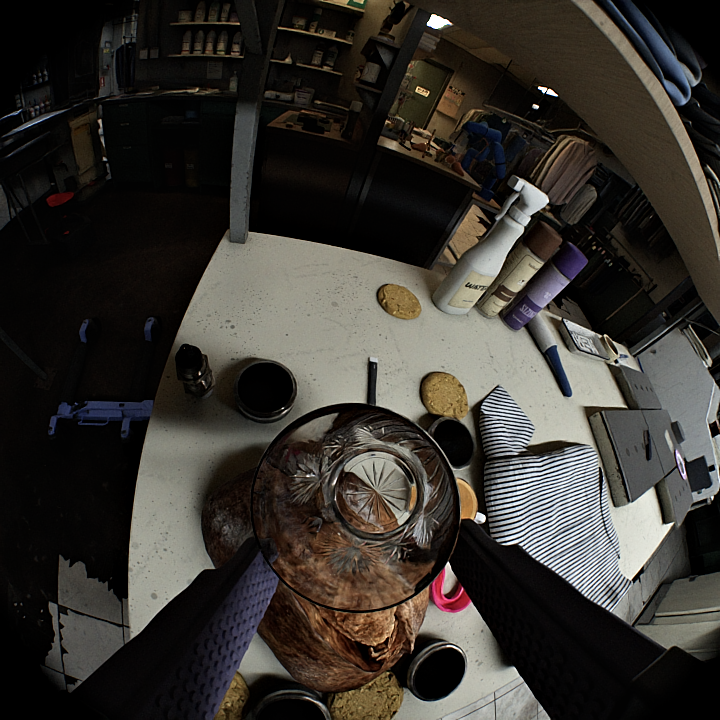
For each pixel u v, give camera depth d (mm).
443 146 4621
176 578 174
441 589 242
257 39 156
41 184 991
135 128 1214
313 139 1176
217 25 919
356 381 368
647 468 455
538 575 51
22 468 546
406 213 1648
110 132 1138
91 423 739
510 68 2917
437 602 226
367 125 1230
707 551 1401
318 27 1162
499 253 409
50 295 955
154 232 1500
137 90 1100
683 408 740
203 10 751
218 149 1618
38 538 460
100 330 1016
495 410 422
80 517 614
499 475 315
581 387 588
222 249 415
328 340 388
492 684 183
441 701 164
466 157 1861
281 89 1423
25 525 447
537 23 95
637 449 474
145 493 204
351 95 1749
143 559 169
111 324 1071
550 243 399
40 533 476
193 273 1438
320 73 1537
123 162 1410
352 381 366
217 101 1288
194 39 989
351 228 1721
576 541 319
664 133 115
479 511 322
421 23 655
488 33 161
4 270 815
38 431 661
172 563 180
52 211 1213
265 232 1670
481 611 63
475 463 361
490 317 570
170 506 209
